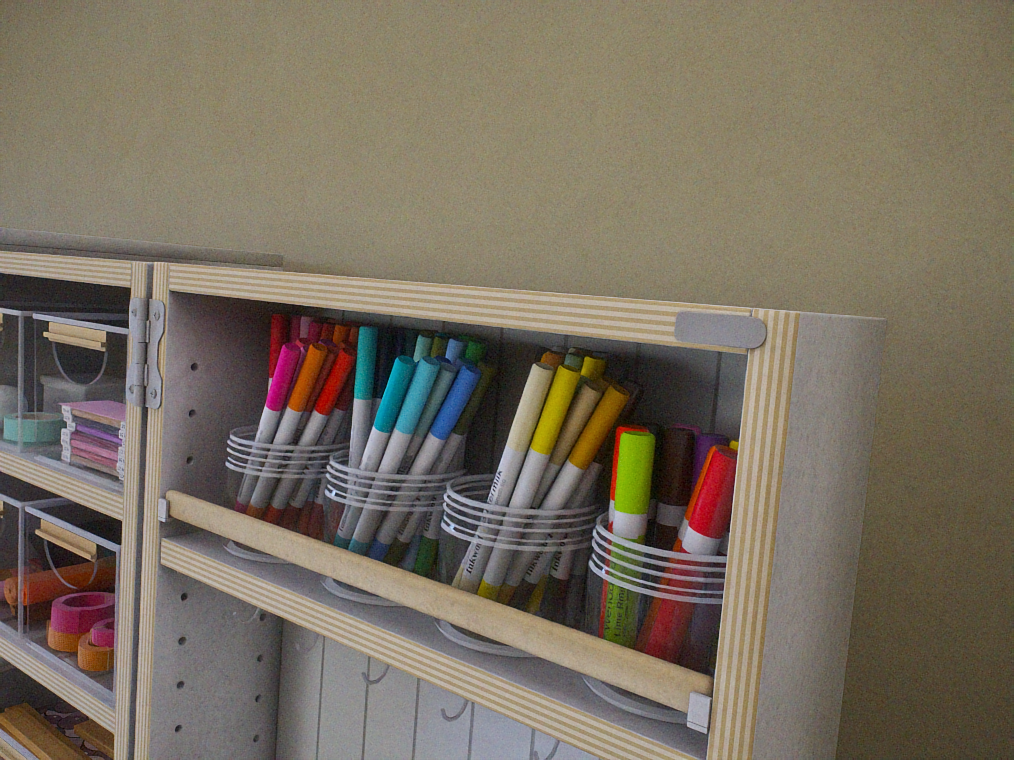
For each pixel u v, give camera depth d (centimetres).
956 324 78.0
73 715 90.0
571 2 101.2
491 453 56.0
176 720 62.7
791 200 86.6
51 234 100.0
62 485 68.4
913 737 81.1
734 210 90.1
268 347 65.1
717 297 91.5
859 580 83.6
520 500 44.4
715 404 46.8
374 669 63.0
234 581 55.0
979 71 76.4
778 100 87.1
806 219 85.7
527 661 44.5
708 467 38.8
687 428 44.3
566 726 40.2
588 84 100.2
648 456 40.5
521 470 44.4
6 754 75.9
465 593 44.0
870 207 82.1
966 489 77.9
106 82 162.4
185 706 63.1
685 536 39.4
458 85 111.7
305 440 56.2
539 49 104.1
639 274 96.9
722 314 34.9
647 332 37.0
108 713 65.1
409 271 117.7
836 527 39.9
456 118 112.1
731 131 90.1
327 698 66.2
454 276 113.0
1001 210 75.7
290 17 130.9
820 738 41.8
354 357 54.2
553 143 103.3
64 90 171.8
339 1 124.4
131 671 62.5
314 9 127.6
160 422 59.3
